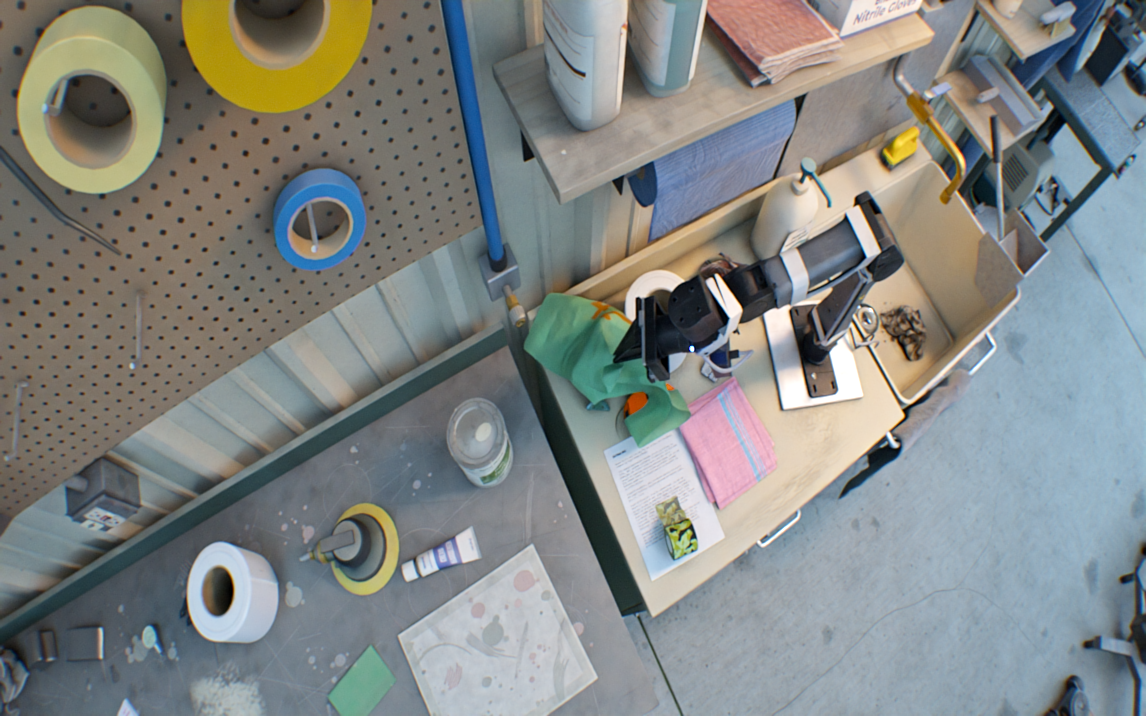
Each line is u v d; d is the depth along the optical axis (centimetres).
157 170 43.3
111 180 35.2
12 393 47.4
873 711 159.3
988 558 176.0
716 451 106.1
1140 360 206.0
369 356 98.8
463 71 56.1
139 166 36.1
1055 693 153.9
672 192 76.9
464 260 93.6
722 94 61.0
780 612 173.7
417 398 107.2
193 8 29.5
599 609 92.8
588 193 94.9
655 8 51.5
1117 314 216.1
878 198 134.2
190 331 60.5
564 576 95.0
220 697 84.7
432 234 74.0
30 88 26.6
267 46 36.7
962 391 127.1
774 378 112.6
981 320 136.0
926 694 159.7
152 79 32.6
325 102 49.9
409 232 71.2
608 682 88.2
